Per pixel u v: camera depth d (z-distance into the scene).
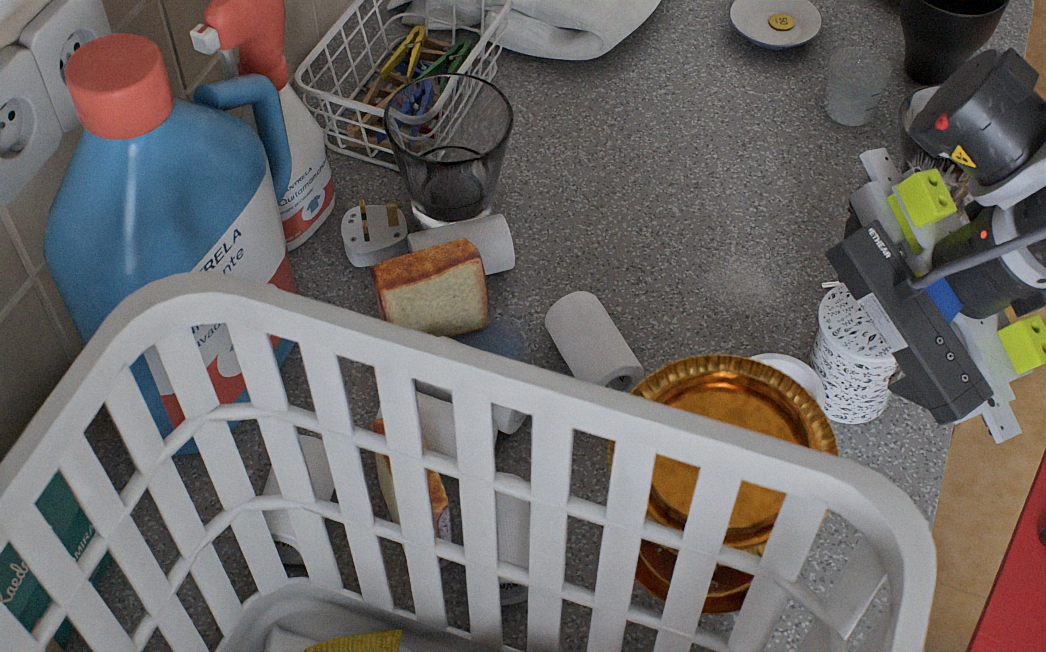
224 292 0.593
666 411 0.551
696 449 0.551
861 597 0.551
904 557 0.505
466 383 0.578
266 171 0.789
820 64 1.115
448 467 0.629
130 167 0.689
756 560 0.595
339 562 0.801
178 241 0.714
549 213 0.996
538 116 1.068
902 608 0.491
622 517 0.605
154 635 0.767
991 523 1.836
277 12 0.834
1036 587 0.850
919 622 0.487
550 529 0.633
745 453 0.540
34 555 0.552
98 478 0.587
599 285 0.949
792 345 0.914
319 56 1.119
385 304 0.857
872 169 0.784
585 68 1.109
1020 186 0.645
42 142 0.767
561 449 0.587
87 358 0.567
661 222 0.991
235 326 0.611
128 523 0.617
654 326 0.924
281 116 0.845
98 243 0.698
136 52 0.675
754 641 0.632
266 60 0.847
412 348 0.572
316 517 0.709
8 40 0.727
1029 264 0.687
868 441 0.861
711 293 0.945
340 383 0.614
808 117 1.070
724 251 0.972
